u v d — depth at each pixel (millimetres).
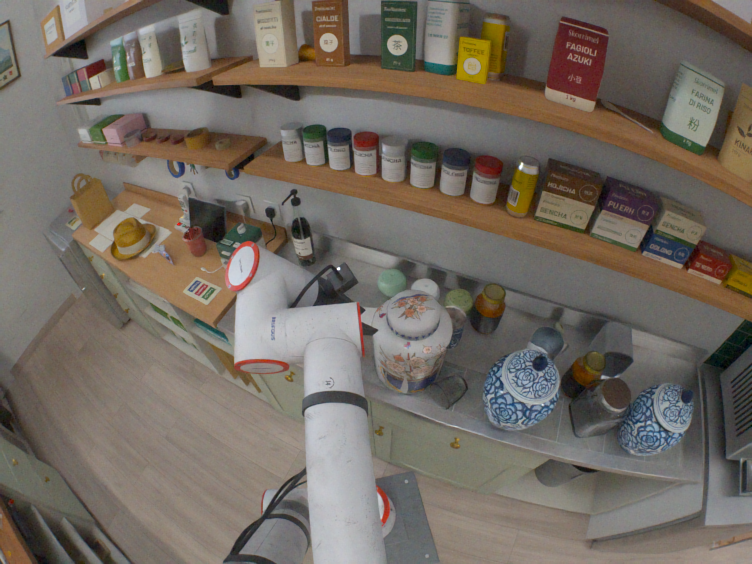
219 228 1360
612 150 704
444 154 791
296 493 596
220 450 1597
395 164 851
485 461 1040
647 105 589
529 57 651
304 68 702
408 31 594
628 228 686
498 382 779
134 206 1661
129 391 1777
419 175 841
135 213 1611
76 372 1807
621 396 730
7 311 1571
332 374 400
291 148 943
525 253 1026
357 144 851
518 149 820
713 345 885
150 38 808
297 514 517
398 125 913
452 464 1211
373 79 610
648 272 666
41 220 1794
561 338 954
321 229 1332
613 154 710
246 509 1383
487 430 877
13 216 1521
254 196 1361
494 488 1256
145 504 1294
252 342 435
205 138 1094
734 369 787
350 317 459
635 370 973
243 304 464
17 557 328
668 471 703
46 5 939
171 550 1141
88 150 1767
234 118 1114
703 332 879
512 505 1410
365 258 1318
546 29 589
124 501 1272
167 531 1214
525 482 1404
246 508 1386
